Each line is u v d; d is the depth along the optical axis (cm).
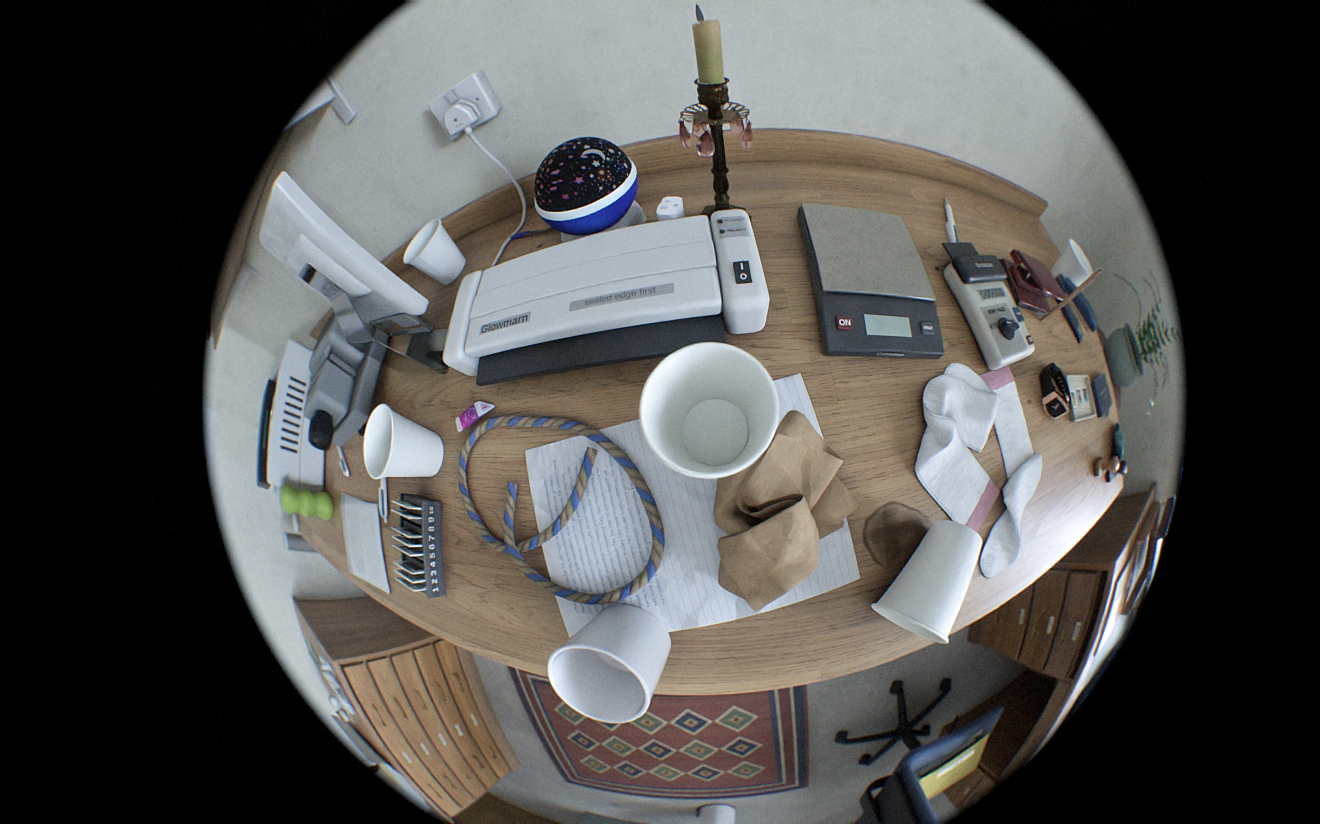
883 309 29.0
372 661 34.7
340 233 13.0
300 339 46.7
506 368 30.7
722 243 27.9
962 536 18.9
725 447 28.7
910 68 18.3
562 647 16.9
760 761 65.0
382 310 25.9
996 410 25.0
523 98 24.5
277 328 33.3
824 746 64.1
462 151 28.9
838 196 36.9
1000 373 27.2
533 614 26.3
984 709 43.9
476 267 41.1
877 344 28.7
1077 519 18.9
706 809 50.9
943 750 23.9
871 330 28.8
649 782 63.1
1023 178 27.7
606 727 76.2
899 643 21.4
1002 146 23.6
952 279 29.4
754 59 23.5
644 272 28.0
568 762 67.5
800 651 23.0
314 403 22.1
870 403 28.9
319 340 25.9
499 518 29.7
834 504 24.9
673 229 29.1
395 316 29.9
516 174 37.4
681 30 18.9
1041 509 21.6
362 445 35.5
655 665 18.7
